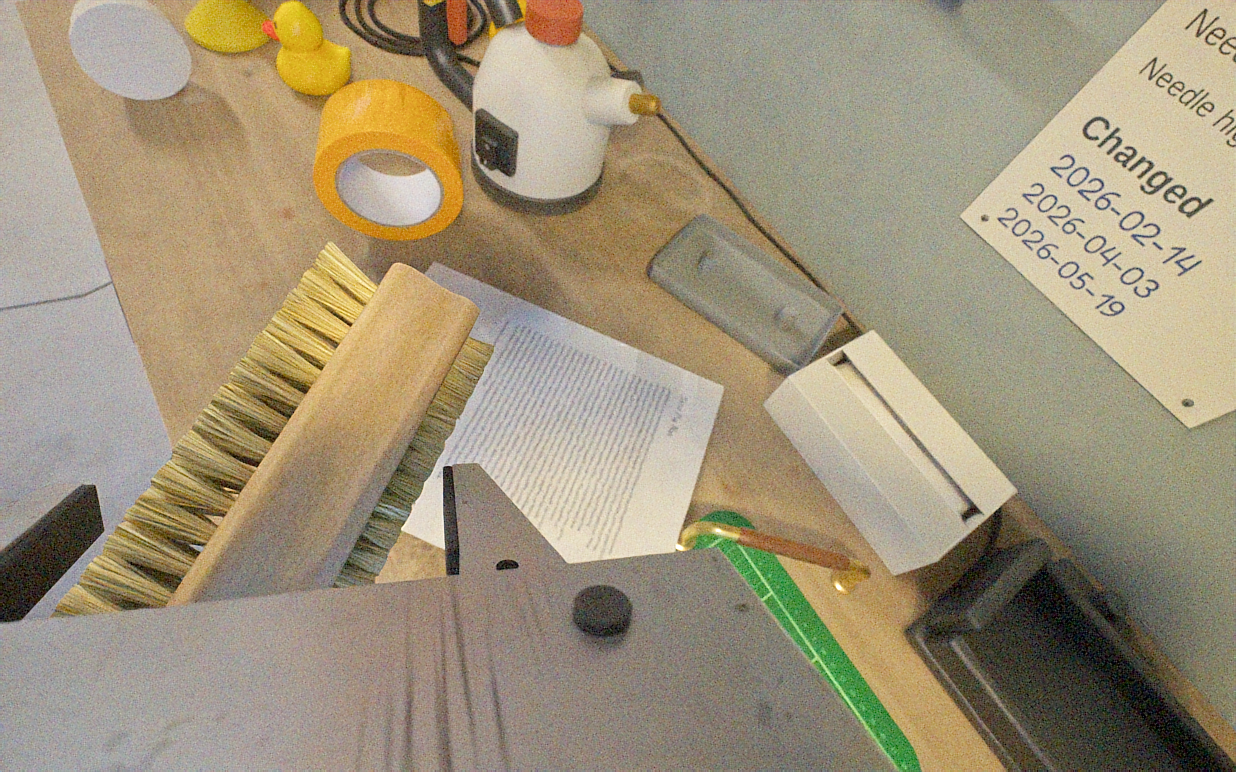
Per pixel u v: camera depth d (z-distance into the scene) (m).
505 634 0.055
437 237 0.525
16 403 1.190
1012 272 0.447
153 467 1.181
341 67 0.568
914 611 0.436
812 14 0.498
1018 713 0.371
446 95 0.624
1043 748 0.363
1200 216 0.345
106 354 1.277
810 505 0.463
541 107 0.471
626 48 0.714
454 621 0.056
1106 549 0.471
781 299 0.566
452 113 0.612
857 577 0.413
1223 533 0.401
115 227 0.466
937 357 0.529
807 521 0.456
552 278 0.527
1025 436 0.490
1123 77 0.349
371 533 0.116
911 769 0.377
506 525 0.105
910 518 0.418
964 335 0.499
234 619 0.054
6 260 1.340
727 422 0.487
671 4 0.625
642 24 0.674
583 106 0.479
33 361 1.239
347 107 0.433
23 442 1.157
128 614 0.053
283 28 0.531
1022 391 0.477
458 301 0.125
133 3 0.485
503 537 0.101
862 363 0.483
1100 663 0.423
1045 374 0.457
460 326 0.123
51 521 0.096
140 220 0.474
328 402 0.108
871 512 0.441
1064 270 0.415
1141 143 0.354
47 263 1.356
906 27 0.440
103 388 1.239
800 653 0.056
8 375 1.215
